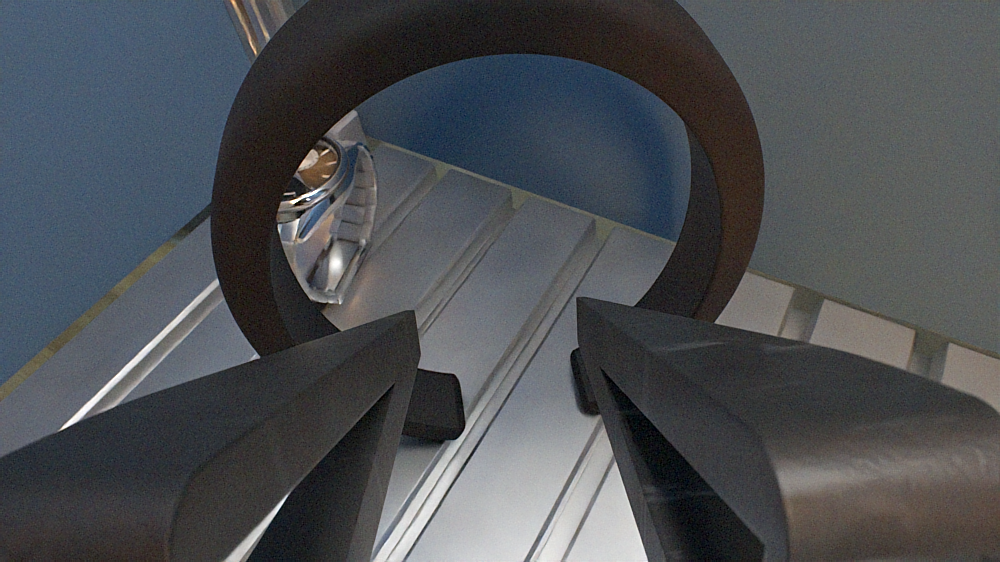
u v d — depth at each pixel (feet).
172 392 0.245
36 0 0.714
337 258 0.905
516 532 0.666
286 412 0.227
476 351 0.806
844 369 0.212
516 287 0.864
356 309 0.862
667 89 0.410
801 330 0.833
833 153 0.671
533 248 0.904
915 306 0.756
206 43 0.911
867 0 0.553
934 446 0.164
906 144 0.625
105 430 0.205
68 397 0.812
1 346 0.811
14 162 0.751
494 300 0.853
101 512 0.165
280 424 0.222
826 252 0.767
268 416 0.214
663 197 0.838
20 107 0.737
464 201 0.972
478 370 0.789
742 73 0.659
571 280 0.913
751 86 0.664
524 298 0.851
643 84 0.404
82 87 0.788
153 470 0.174
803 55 0.614
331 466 0.321
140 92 0.853
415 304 0.859
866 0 0.554
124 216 0.894
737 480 0.187
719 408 0.194
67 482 0.171
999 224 0.634
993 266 0.670
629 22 0.371
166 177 0.930
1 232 0.765
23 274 0.804
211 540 0.179
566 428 0.733
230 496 0.190
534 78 0.806
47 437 0.201
